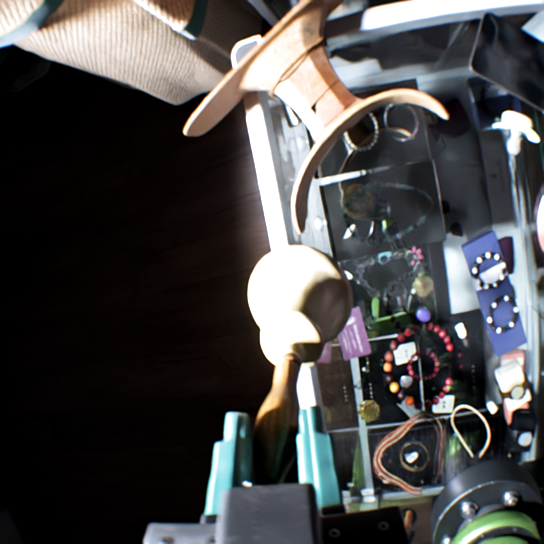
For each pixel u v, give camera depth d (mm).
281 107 1381
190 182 1524
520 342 708
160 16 454
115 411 1846
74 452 1994
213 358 1644
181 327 1655
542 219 434
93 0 452
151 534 148
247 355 1602
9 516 2069
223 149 1466
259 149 529
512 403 725
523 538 431
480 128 659
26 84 1486
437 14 435
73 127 1613
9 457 2086
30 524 2134
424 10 437
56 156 1664
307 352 298
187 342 1662
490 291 708
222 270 1559
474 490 493
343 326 345
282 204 546
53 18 440
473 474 516
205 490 1800
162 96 829
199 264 1579
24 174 1732
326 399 1551
